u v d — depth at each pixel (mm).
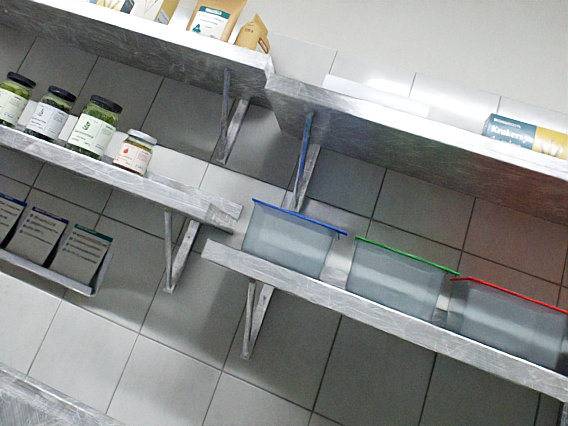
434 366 1003
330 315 1057
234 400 1024
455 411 973
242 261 825
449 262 1064
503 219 1079
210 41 1015
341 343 1036
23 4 1147
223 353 1056
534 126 959
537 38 1210
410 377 1001
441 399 982
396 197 1121
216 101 1251
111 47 1214
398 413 983
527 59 1196
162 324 1090
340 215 1122
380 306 778
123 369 1071
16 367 1096
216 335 1070
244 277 1102
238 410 1018
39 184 1232
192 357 1063
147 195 923
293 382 1023
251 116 1226
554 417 951
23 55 1363
